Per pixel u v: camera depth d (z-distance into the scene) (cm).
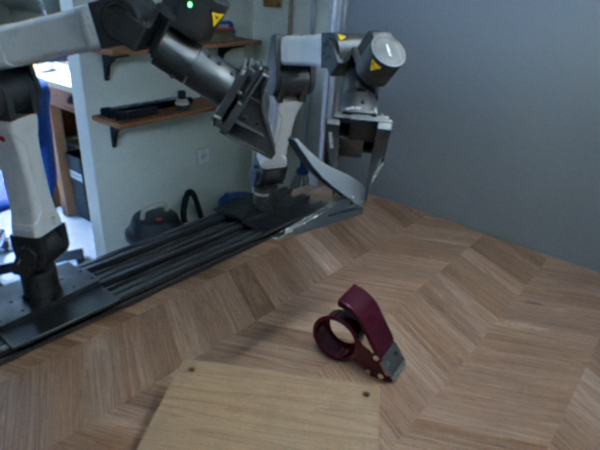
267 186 125.7
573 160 112.5
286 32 254.0
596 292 108.5
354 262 115.2
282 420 65.1
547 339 92.6
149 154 241.2
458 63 122.9
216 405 67.0
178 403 67.0
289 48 96.3
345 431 63.9
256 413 66.0
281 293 102.2
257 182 123.4
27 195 77.3
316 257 116.4
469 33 118.8
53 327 82.9
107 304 89.5
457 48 121.9
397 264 115.3
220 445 61.2
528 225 124.2
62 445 66.3
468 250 123.4
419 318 96.7
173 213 235.2
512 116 118.4
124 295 93.7
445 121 130.1
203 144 266.5
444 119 130.1
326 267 112.5
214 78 63.5
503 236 129.5
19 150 74.1
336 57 78.0
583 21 102.5
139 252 110.2
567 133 111.5
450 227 135.0
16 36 65.7
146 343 86.0
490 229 131.3
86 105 207.6
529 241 125.3
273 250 118.3
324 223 73.0
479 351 88.6
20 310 84.9
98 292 92.8
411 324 94.9
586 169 111.3
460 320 96.8
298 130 270.1
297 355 85.3
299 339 89.2
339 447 61.6
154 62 62.8
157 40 63.1
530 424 73.8
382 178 148.9
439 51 125.1
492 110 121.1
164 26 62.1
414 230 132.1
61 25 63.7
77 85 206.3
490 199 128.7
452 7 119.5
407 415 74.4
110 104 216.1
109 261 104.8
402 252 120.7
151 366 81.0
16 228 79.8
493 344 90.6
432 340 90.8
